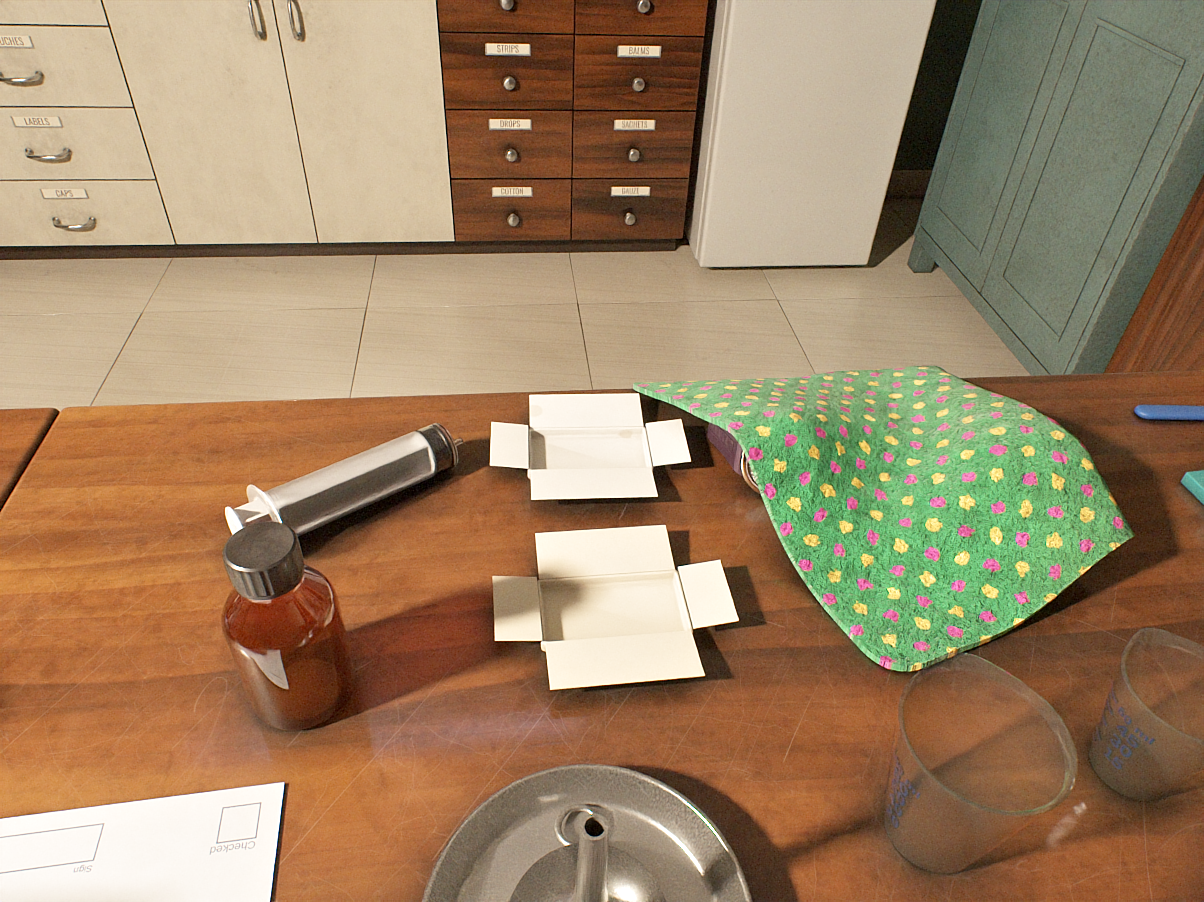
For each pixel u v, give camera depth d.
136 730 0.412
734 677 0.451
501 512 0.537
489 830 0.374
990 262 2.318
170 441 0.573
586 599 0.485
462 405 0.618
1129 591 0.511
